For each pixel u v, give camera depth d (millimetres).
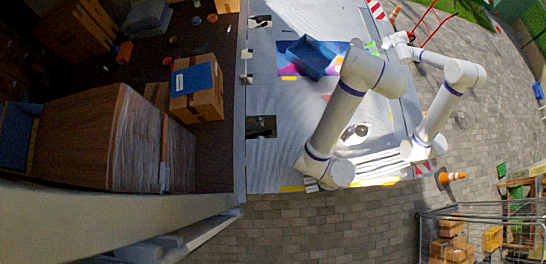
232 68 1611
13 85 1352
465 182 2146
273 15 1769
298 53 1631
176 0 1836
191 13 1810
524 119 2413
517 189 1786
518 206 1667
